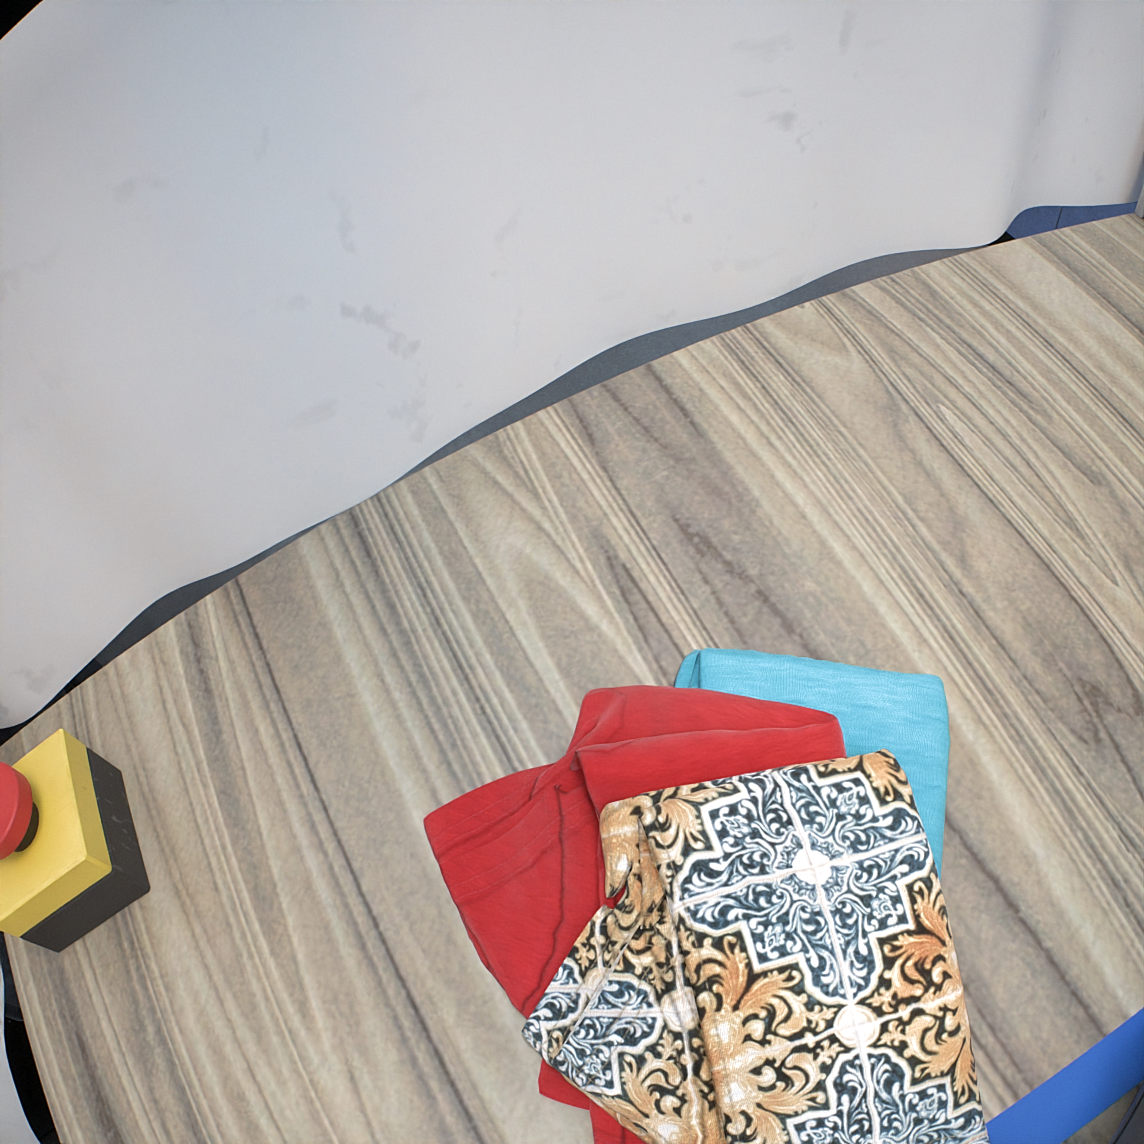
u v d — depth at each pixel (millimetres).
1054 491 420
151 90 188
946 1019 308
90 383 279
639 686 367
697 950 303
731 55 310
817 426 434
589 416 440
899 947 310
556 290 399
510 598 403
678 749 339
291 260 290
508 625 398
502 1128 325
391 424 400
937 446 429
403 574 410
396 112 263
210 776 377
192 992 343
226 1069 332
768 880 311
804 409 438
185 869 362
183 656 400
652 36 289
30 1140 310
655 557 408
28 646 361
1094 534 411
